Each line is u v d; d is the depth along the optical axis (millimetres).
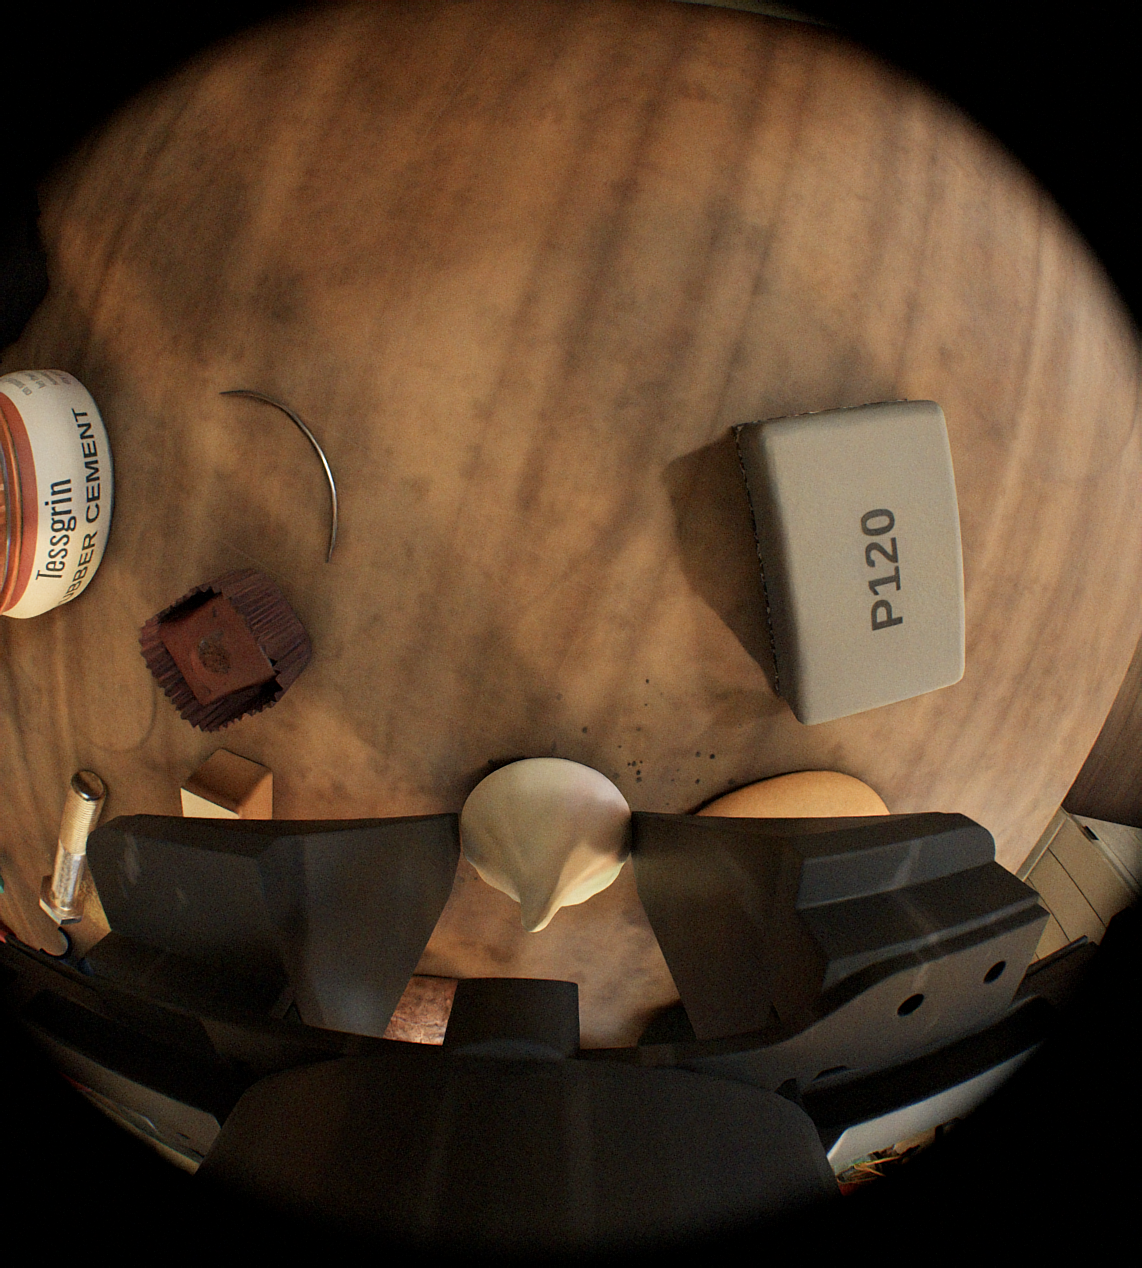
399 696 134
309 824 80
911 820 57
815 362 104
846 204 91
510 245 103
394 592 127
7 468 89
